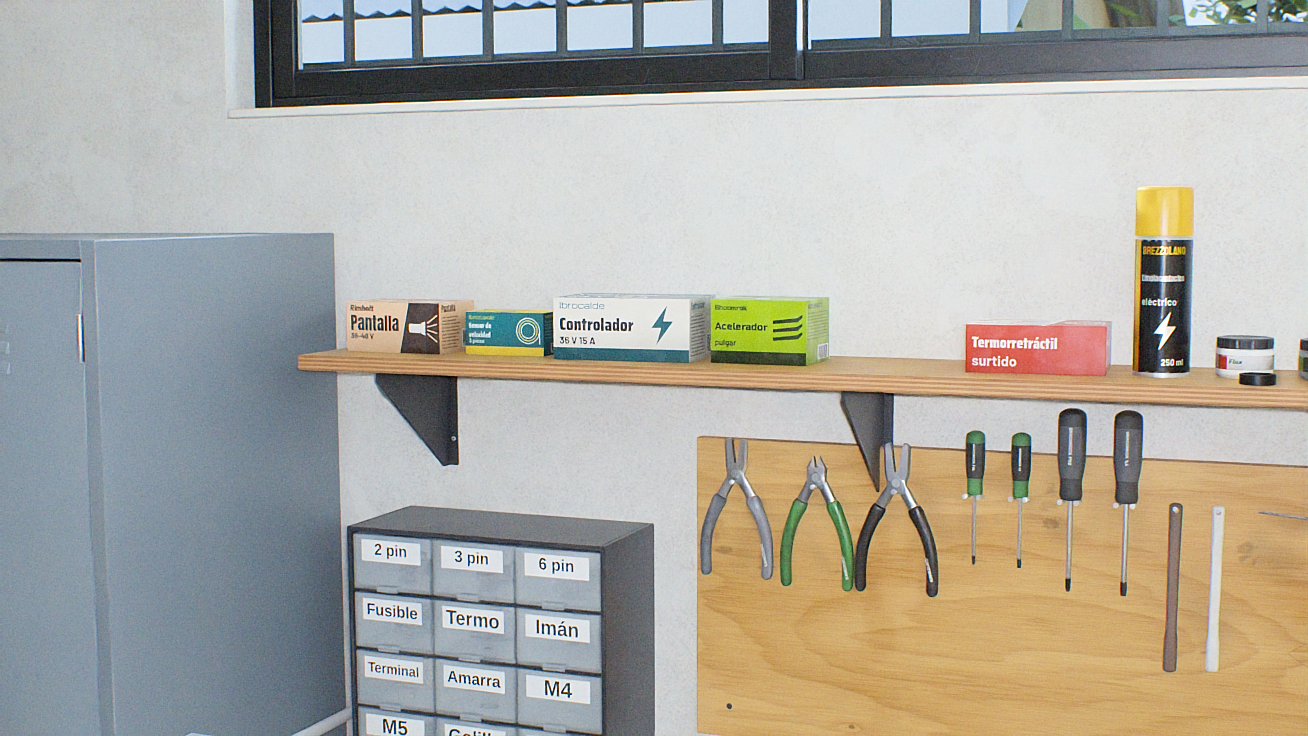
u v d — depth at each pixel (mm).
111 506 1712
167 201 2204
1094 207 1748
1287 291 1683
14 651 1774
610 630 1863
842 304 1864
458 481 2075
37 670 1764
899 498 1842
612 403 1984
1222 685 1727
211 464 1869
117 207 2237
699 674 1955
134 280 1735
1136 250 1629
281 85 2195
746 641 1928
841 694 1890
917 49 1895
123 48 2208
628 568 1906
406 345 1922
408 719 1961
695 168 1915
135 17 2195
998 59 1862
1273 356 1599
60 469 1724
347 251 2104
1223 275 1705
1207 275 1711
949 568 1828
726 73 1958
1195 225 1711
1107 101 1732
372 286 2095
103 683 1728
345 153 2091
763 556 1895
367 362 1875
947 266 1814
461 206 2035
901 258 1833
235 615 1921
